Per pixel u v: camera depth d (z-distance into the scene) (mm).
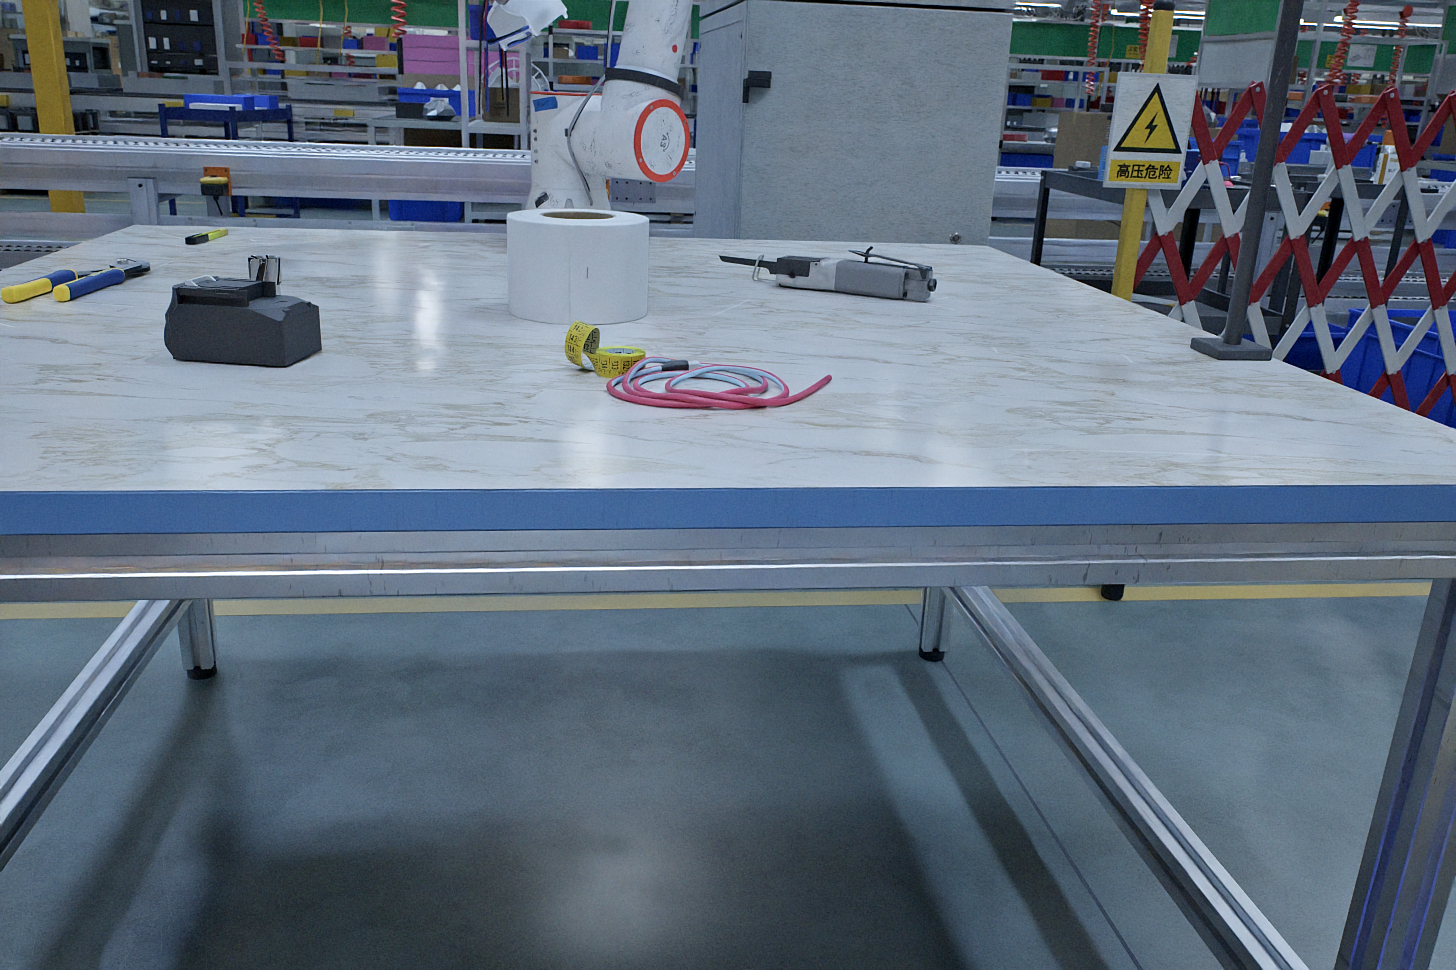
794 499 778
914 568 817
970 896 1603
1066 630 2420
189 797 1747
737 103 2714
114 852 1619
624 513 765
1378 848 997
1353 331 2639
